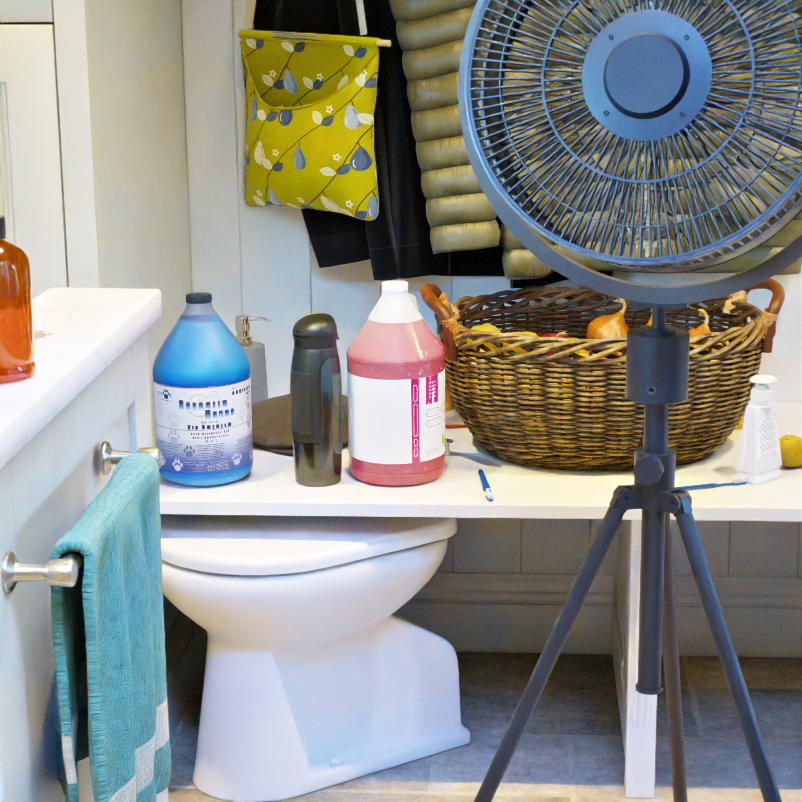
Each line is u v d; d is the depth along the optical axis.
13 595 1.446
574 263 2.048
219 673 2.747
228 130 3.158
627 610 2.963
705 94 1.845
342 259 3.131
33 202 2.511
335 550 2.629
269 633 2.668
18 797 1.465
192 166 3.178
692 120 1.852
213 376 2.669
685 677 3.214
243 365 2.709
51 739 1.596
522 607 3.315
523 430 2.756
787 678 3.205
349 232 3.113
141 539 1.623
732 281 1.993
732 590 3.286
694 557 2.046
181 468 2.703
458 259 3.167
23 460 1.472
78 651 1.529
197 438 2.686
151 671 1.645
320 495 2.673
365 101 2.996
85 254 2.524
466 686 3.184
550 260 2.054
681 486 2.682
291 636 2.691
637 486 2.074
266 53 3.086
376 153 3.046
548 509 2.617
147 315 1.870
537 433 2.742
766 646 3.300
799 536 3.267
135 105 2.760
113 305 1.848
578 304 3.103
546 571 3.316
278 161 3.058
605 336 3.024
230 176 3.178
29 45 2.458
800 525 3.261
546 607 3.312
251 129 3.088
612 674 3.231
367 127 3.013
